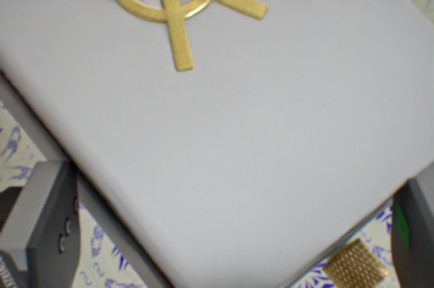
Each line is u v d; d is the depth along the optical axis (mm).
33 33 166
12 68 164
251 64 167
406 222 162
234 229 156
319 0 172
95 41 166
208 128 162
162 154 160
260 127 163
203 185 158
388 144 163
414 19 172
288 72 167
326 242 156
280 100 165
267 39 169
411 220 157
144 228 155
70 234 169
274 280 153
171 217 156
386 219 376
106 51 166
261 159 160
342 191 159
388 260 367
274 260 154
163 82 164
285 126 163
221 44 168
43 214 150
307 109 164
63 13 168
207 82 165
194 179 158
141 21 168
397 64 169
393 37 170
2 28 166
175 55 165
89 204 185
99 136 160
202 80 165
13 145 459
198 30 168
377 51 169
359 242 186
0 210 160
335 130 163
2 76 182
